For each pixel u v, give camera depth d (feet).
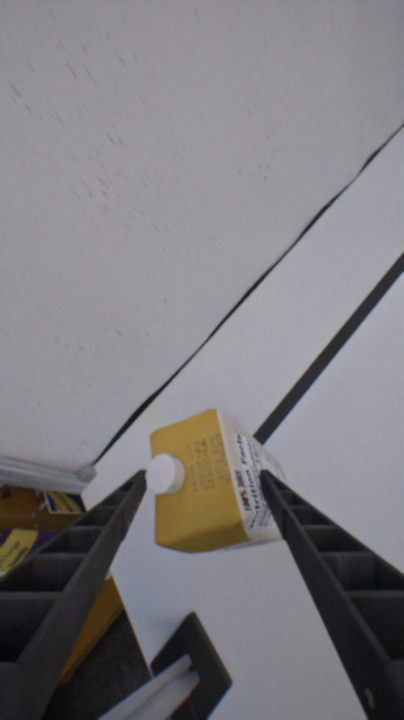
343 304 1.267
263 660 0.768
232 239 1.345
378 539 0.798
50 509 1.922
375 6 1.259
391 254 1.299
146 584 1.001
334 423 1.014
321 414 1.051
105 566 0.309
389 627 0.219
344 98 1.355
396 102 1.647
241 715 0.732
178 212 1.090
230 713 0.742
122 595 1.016
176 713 0.760
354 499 0.871
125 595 1.012
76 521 0.336
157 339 1.311
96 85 0.762
